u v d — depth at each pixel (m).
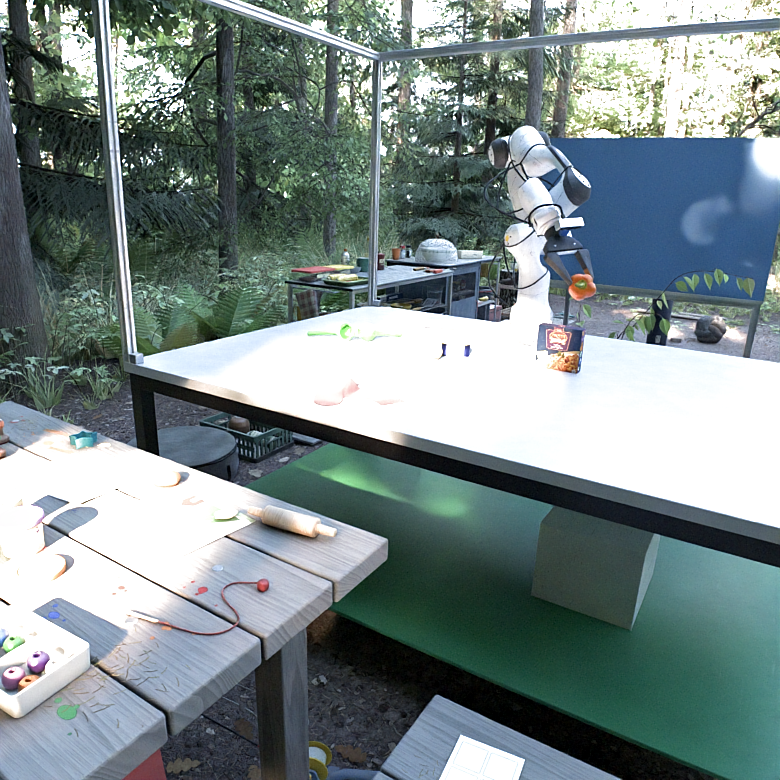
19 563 0.910
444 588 1.734
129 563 0.924
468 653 1.484
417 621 1.593
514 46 2.180
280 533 1.023
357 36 5.528
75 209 6.003
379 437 1.335
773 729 1.273
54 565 0.897
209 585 0.880
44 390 4.027
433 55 2.354
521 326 2.220
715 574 1.831
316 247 8.823
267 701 1.112
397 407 1.454
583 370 1.831
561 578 1.649
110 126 1.565
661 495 1.053
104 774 0.597
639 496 1.063
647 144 3.478
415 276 3.934
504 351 2.029
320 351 1.949
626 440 1.296
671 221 3.516
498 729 0.979
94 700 0.668
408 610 1.635
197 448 2.842
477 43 2.247
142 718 0.649
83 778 0.577
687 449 1.257
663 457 1.214
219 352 1.899
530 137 2.004
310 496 2.240
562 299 8.571
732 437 1.331
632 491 1.068
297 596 0.863
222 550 0.968
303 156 6.165
